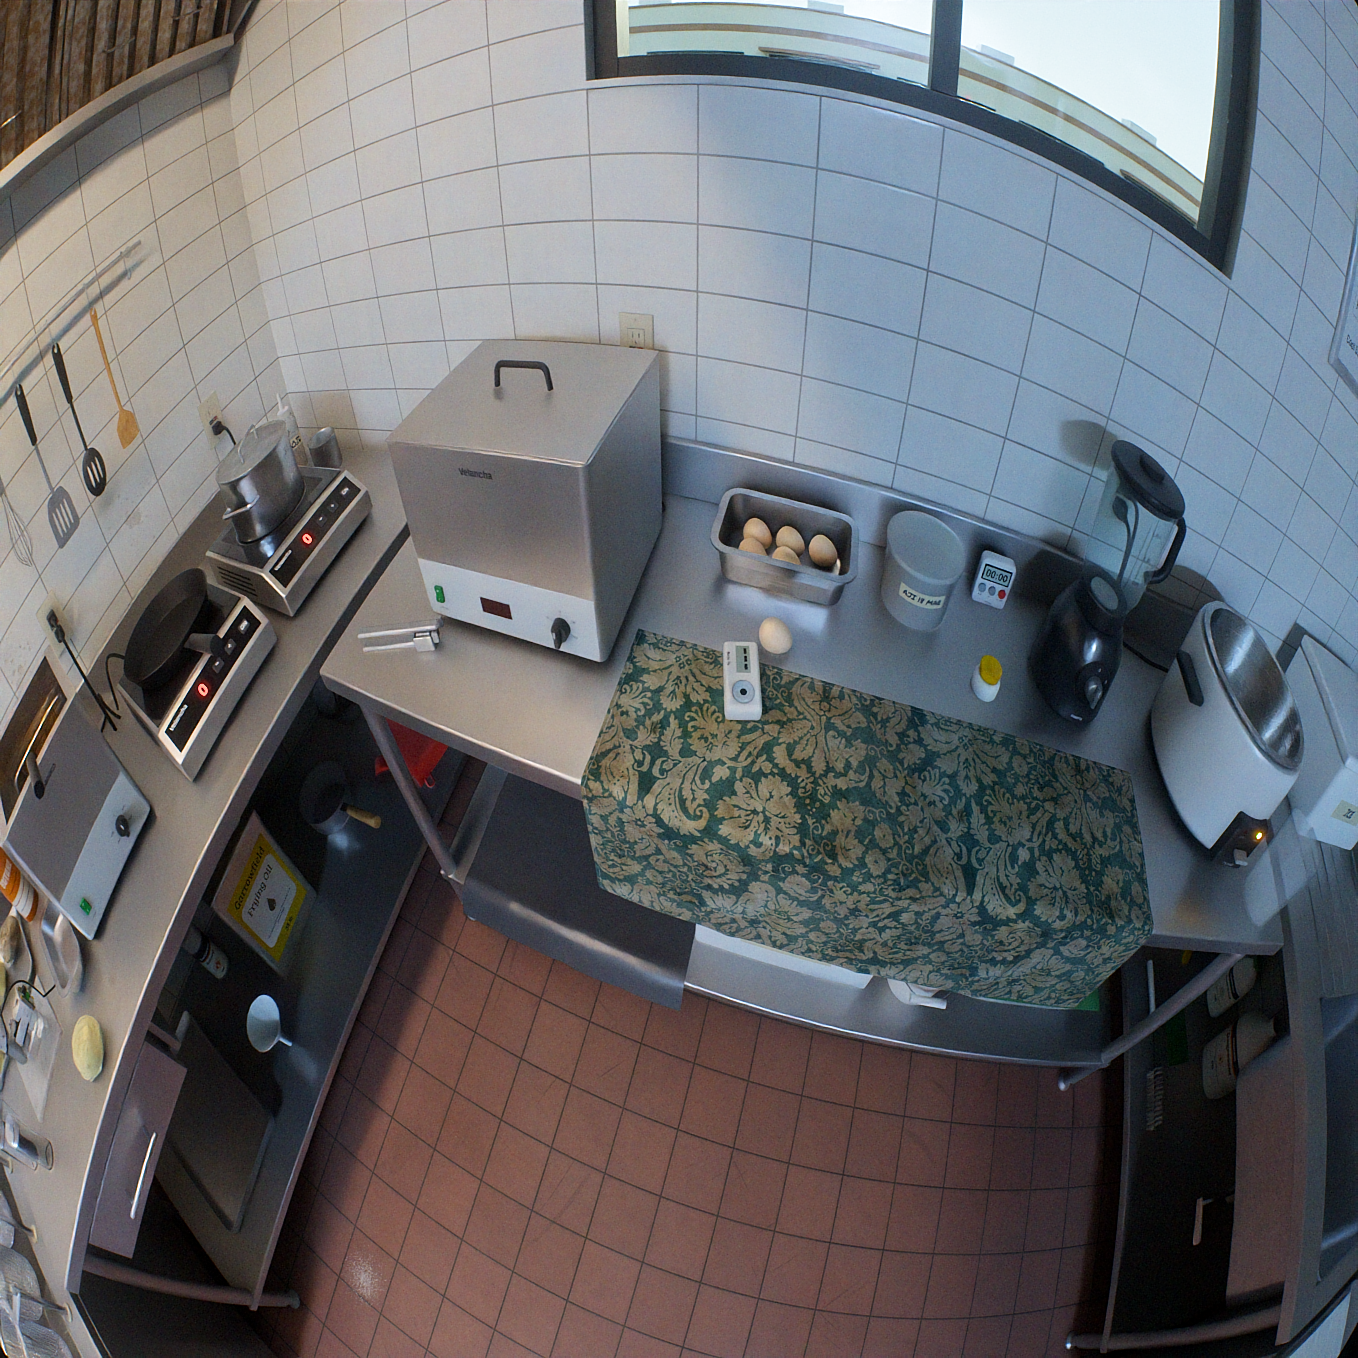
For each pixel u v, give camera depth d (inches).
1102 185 21.38
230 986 43.35
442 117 31.01
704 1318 36.38
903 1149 44.41
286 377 50.57
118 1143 15.15
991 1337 30.30
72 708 19.21
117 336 27.02
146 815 26.18
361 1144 43.61
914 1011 45.02
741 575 38.23
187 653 30.23
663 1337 35.29
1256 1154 16.07
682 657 35.04
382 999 53.39
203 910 46.98
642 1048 52.28
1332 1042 15.48
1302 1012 15.09
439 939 58.16
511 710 32.92
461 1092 48.56
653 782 30.05
